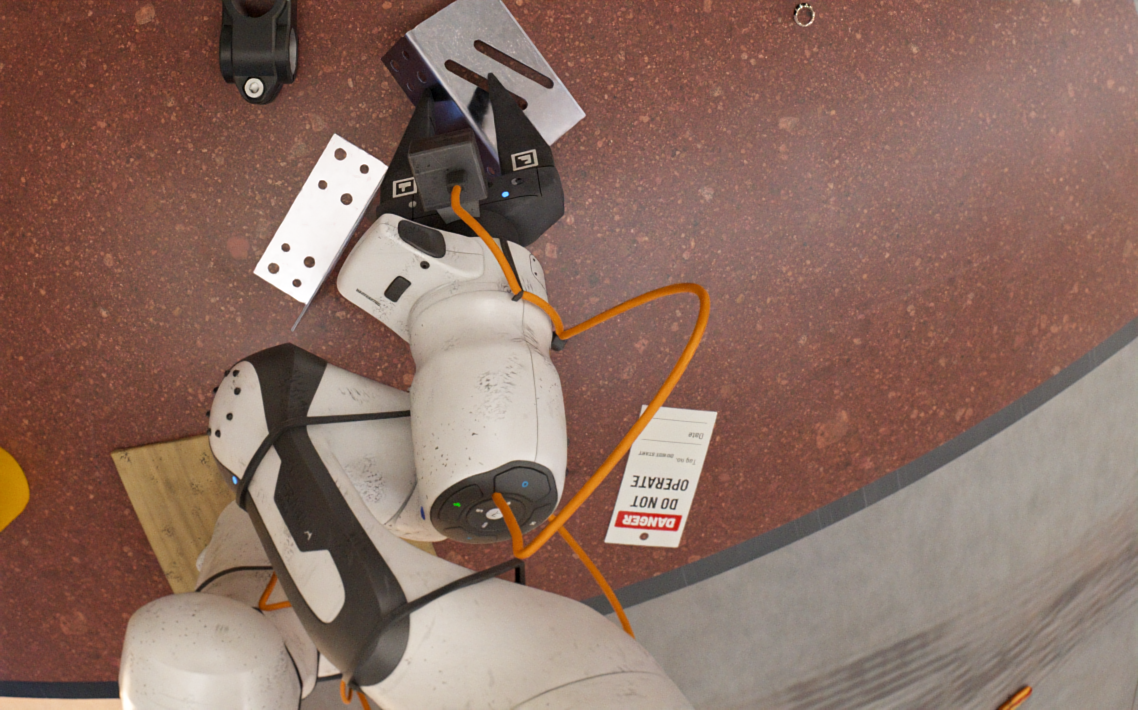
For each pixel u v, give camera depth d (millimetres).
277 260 772
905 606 1518
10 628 705
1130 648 1460
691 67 804
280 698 387
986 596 1515
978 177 793
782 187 790
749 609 1525
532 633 299
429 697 283
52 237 771
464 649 293
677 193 788
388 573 329
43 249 770
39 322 759
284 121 791
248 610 428
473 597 321
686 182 790
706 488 749
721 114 798
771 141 796
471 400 441
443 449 425
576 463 752
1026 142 798
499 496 406
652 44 806
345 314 769
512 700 265
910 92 804
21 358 754
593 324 499
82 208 776
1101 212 788
